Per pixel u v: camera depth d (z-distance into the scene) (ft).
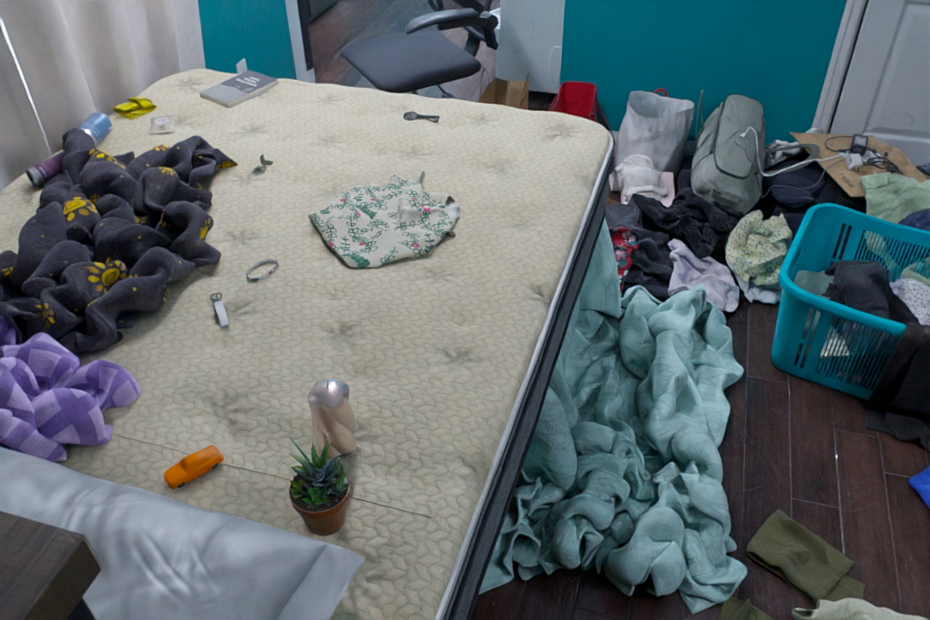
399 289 5.458
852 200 9.472
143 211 5.911
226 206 6.319
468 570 4.144
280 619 3.399
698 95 10.985
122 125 7.415
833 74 10.269
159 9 8.426
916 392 7.368
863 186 9.039
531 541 6.455
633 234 9.004
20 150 7.141
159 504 3.635
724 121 9.817
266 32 11.473
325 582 3.553
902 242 8.700
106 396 4.531
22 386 4.478
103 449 4.386
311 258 5.751
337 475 3.925
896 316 7.832
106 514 3.516
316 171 6.721
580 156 6.860
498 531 4.927
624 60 10.971
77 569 1.253
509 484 4.949
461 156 6.892
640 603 6.289
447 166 6.759
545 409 6.288
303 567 3.551
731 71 10.654
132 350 5.001
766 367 8.336
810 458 7.392
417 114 7.431
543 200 6.313
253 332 5.143
